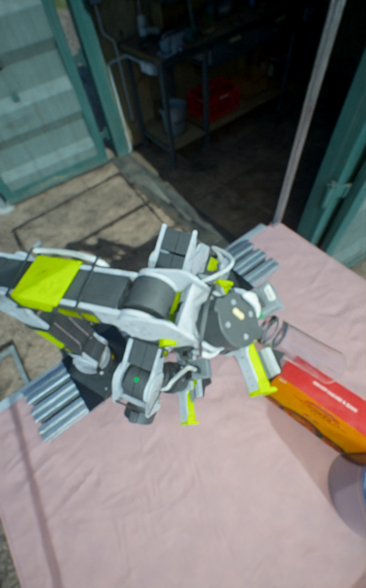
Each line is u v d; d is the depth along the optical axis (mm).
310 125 2938
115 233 2415
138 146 3071
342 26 3085
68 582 593
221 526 614
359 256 1861
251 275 901
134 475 681
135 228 2421
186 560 591
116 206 2598
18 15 1876
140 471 685
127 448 714
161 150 2989
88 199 2695
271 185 2517
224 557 587
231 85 3015
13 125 2293
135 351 461
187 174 2728
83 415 753
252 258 944
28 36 1972
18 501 679
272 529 602
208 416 733
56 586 592
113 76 2455
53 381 786
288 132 2914
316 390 542
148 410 460
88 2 2036
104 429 743
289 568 568
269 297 324
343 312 844
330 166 1092
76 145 2688
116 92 2557
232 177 2632
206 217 2392
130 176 2806
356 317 832
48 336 505
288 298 888
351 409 518
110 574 592
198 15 2444
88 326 593
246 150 2829
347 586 547
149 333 316
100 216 2549
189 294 312
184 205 2500
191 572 581
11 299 360
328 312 849
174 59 2062
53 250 372
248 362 376
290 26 2494
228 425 717
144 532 623
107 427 745
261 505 626
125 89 2569
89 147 2744
